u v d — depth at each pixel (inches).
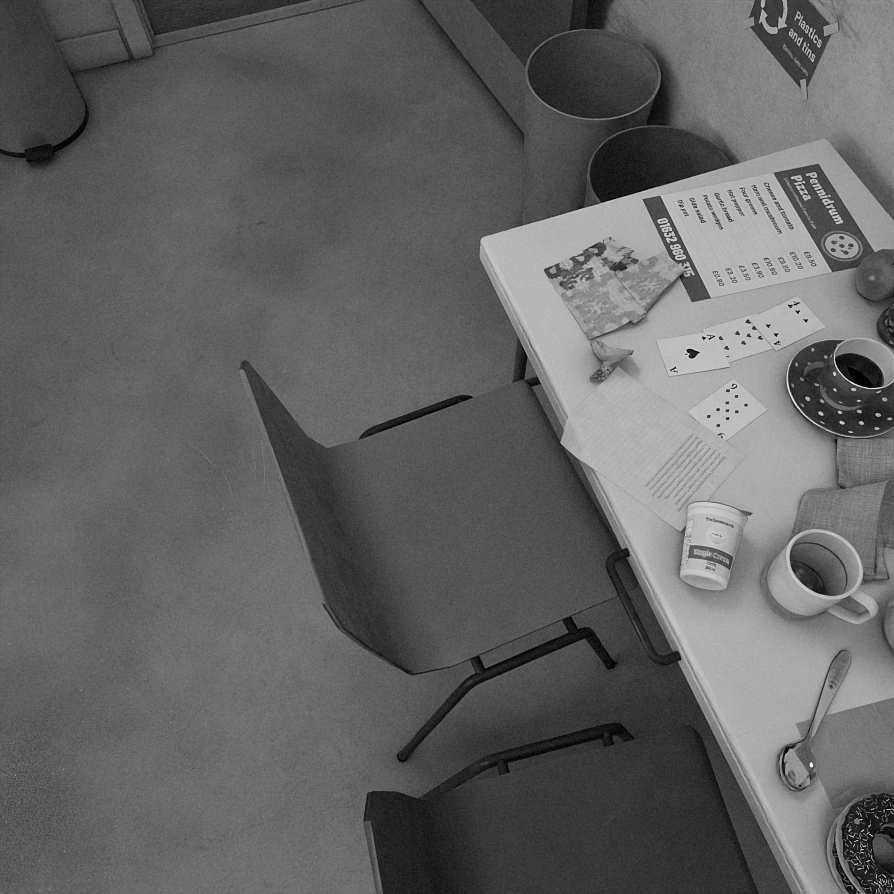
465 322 82.43
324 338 81.71
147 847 60.44
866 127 51.85
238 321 82.81
